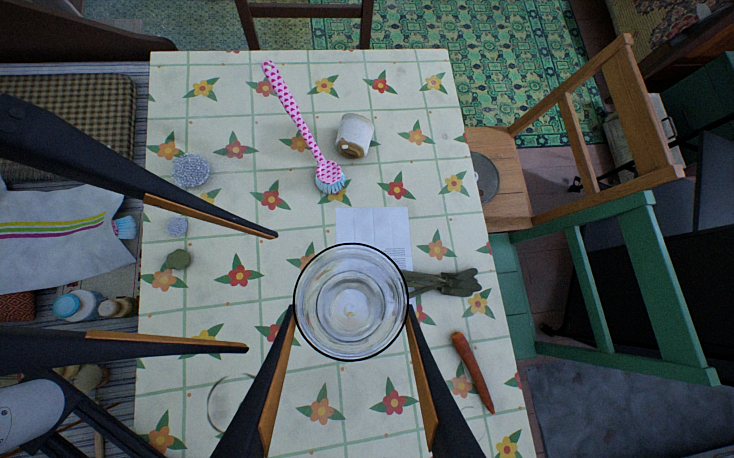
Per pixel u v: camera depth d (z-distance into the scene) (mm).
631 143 744
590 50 1882
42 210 830
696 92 1417
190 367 555
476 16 1831
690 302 856
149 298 574
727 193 956
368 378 586
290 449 543
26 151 115
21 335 110
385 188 685
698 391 1436
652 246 628
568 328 1249
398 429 571
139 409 530
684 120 1474
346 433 559
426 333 620
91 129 909
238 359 567
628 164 1270
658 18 1482
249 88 705
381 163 699
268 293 602
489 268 669
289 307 165
